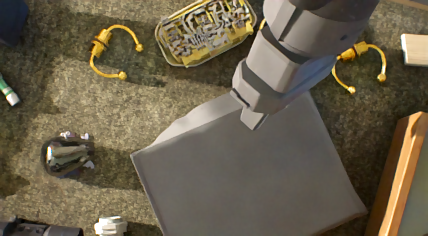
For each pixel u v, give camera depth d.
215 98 0.730
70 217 0.755
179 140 0.688
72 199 0.757
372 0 0.479
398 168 0.694
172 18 0.775
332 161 0.687
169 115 0.769
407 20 0.785
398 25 0.784
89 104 0.770
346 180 0.685
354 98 0.774
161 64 0.776
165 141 0.688
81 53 0.776
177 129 0.699
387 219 0.673
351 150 0.767
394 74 0.778
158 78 0.774
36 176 0.760
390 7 0.787
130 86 0.773
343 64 0.778
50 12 0.781
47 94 0.770
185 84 0.774
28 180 0.759
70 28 0.779
